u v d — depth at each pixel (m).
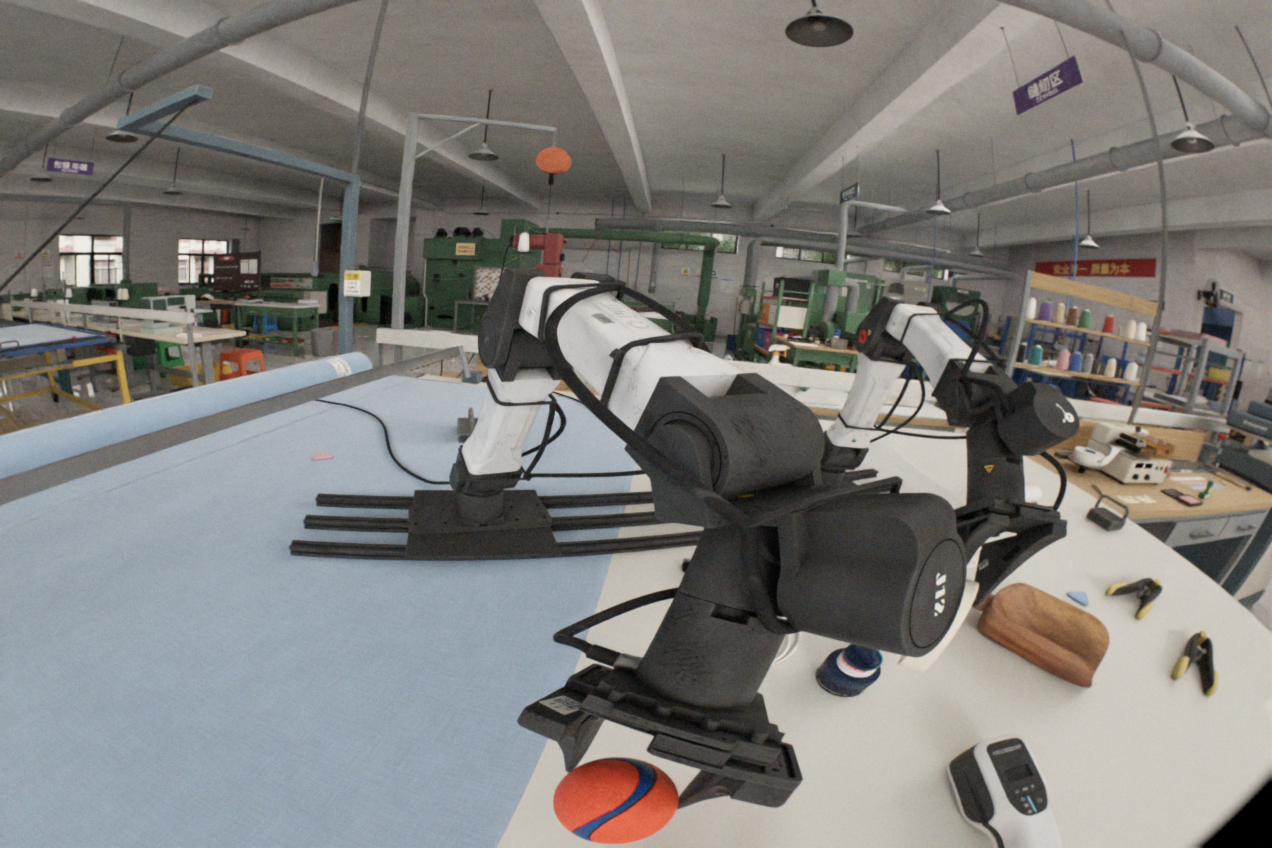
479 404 1.310
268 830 0.129
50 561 0.370
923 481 0.779
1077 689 0.152
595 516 0.655
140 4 1.603
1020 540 0.231
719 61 3.107
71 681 0.211
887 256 6.390
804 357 3.980
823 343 4.210
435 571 0.519
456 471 0.559
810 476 0.192
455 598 0.467
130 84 2.059
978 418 0.319
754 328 5.995
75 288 6.163
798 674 0.320
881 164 4.913
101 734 0.167
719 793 0.103
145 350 2.995
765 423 0.177
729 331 10.206
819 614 0.117
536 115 5.089
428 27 2.865
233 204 10.812
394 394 1.362
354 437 0.976
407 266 13.417
